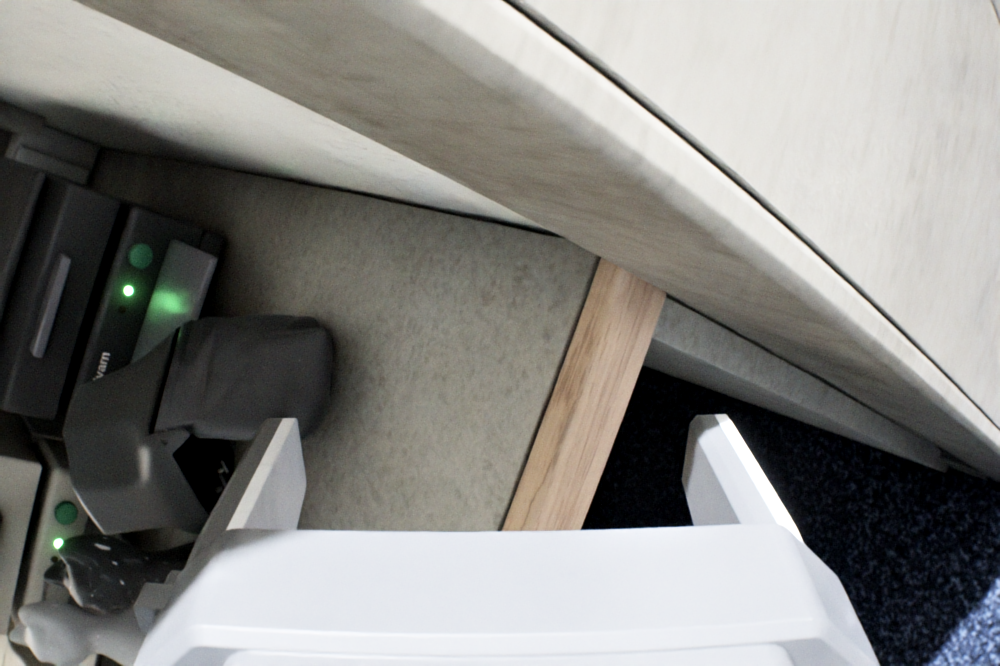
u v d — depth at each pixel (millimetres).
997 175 262
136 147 648
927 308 233
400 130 152
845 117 165
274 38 113
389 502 329
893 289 208
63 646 329
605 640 104
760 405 918
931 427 392
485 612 108
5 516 430
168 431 317
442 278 339
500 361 304
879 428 605
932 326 241
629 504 1105
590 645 104
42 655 328
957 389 286
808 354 280
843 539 882
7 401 418
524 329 299
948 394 276
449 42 95
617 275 275
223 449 407
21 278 417
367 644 104
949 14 199
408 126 146
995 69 239
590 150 119
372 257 378
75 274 430
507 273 313
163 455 319
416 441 326
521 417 290
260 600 110
